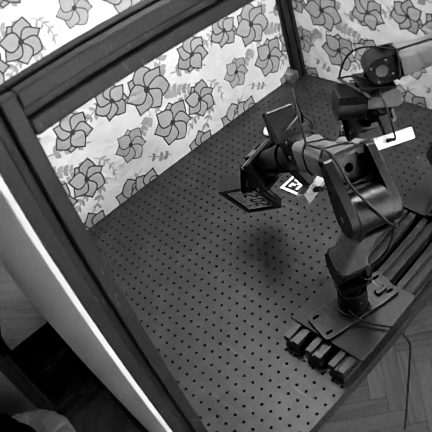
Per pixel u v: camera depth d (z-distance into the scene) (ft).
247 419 3.263
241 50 5.650
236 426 3.245
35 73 1.275
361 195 2.420
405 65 3.170
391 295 3.445
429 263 3.606
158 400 1.992
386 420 5.795
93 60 1.322
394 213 2.455
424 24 4.565
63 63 1.272
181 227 4.822
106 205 5.218
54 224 1.456
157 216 5.029
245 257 4.340
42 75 1.249
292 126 3.386
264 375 3.479
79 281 1.545
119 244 4.876
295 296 3.908
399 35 4.879
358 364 3.291
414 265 3.634
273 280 4.089
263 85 6.063
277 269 4.152
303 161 2.970
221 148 5.583
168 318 4.075
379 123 3.498
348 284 3.349
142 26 1.379
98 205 5.154
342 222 2.534
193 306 4.100
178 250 4.611
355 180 2.572
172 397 2.049
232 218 4.730
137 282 4.453
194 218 4.866
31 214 1.362
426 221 3.903
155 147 5.366
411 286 3.510
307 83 6.122
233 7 1.557
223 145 5.609
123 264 4.662
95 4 4.349
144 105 5.092
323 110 5.616
